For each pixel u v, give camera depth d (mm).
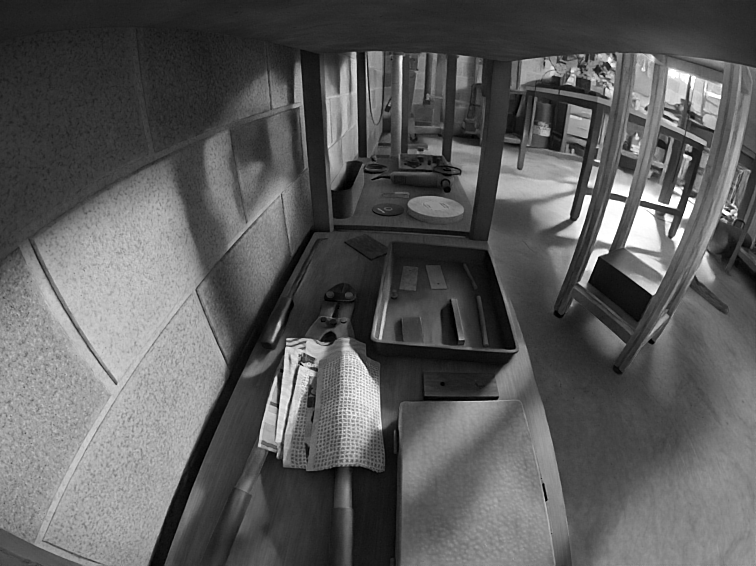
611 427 619
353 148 1757
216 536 292
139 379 323
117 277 285
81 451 220
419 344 537
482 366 549
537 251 1314
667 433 562
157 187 334
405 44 503
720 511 330
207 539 309
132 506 275
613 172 646
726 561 218
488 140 744
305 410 470
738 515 289
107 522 227
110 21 120
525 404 477
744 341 755
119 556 226
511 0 164
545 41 283
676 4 62
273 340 571
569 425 646
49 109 154
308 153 830
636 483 485
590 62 1261
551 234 1460
